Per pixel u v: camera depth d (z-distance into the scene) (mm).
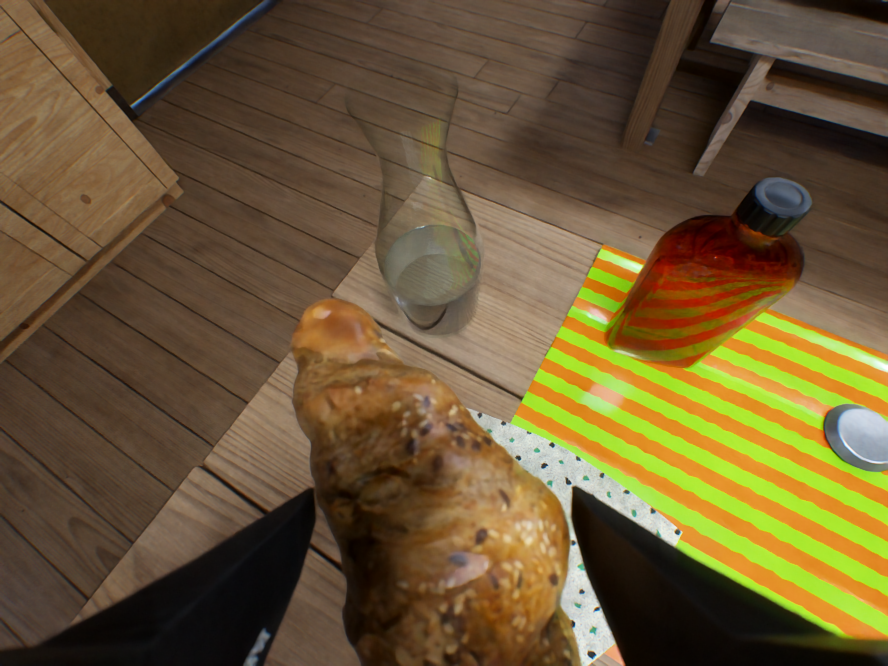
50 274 1292
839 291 1264
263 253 1469
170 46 1882
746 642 59
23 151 1120
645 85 1352
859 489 363
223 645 76
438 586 90
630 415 403
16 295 1245
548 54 1847
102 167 1294
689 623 70
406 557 92
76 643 60
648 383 416
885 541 346
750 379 410
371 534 98
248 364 1286
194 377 1279
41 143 1145
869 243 1329
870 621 324
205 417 1221
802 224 1376
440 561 91
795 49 1078
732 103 1308
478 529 94
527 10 2004
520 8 2015
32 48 1051
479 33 1948
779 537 351
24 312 1276
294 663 336
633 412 405
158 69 1880
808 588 334
